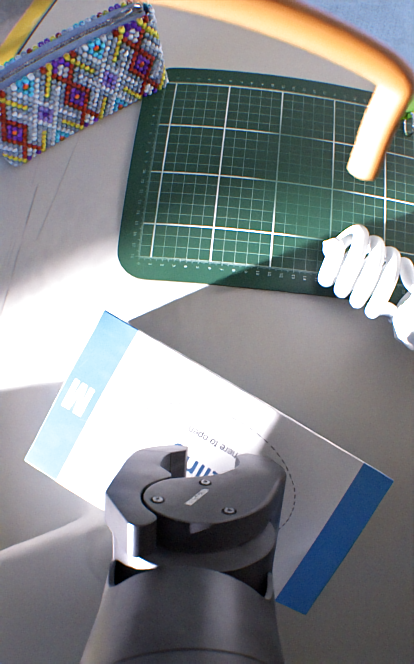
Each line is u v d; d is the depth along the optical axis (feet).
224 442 0.924
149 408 0.912
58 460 0.908
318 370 1.141
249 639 0.336
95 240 1.094
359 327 1.140
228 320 1.123
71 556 1.135
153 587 0.381
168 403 0.914
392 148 1.106
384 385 1.152
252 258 1.105
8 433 1.109
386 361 1.149
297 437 0.931
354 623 1.187
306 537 0.944
